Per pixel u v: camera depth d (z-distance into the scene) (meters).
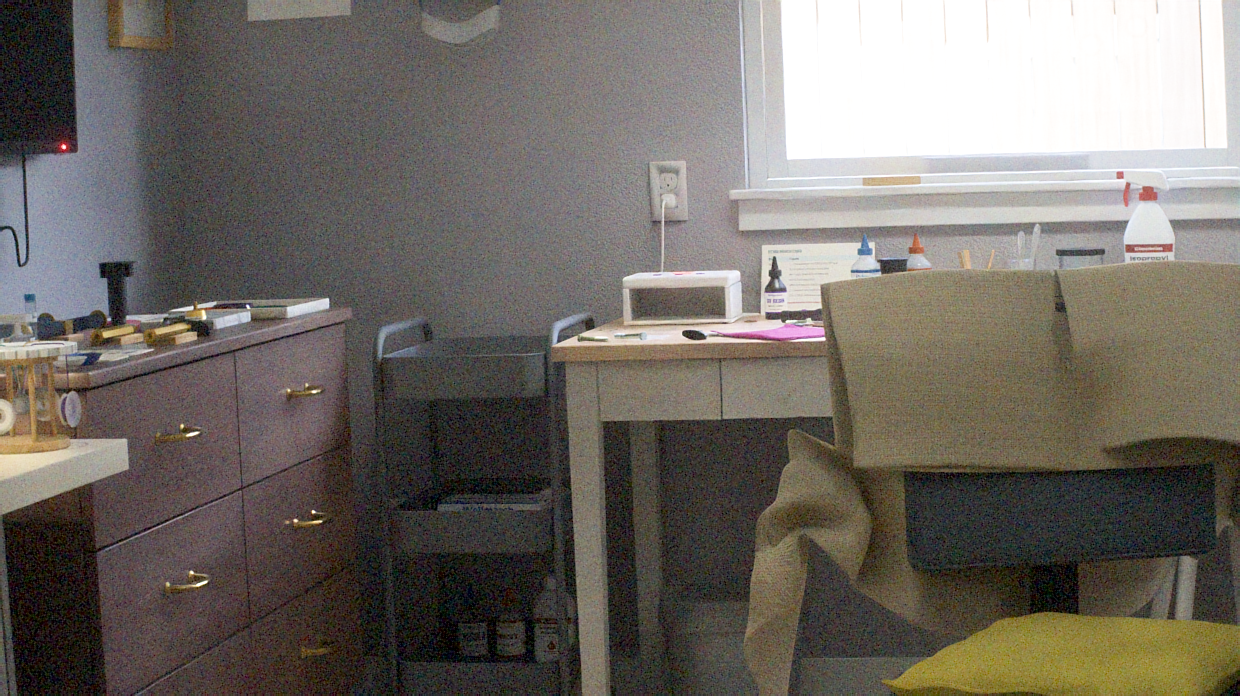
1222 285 2.848
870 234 4.520
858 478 2.902
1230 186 4.358
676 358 3.949
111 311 3.747
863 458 2.764
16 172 3.993
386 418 4.728
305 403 4.028
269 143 4.721
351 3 4.664
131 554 3.252
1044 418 2.814
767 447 4.593
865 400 2.762
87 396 3.117
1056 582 2.897
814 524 2.855
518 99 4.620
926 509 2.812
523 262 4.648
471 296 4.673
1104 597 2.959
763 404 3.965
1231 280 2.855
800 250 4.541
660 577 4.597
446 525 4.250
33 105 3.903
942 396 2.789
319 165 4.706
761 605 2.847
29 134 3.887
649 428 4.551
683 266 4.591
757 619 2.853
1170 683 2.441
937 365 2.783
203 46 4.728
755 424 4.594
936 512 2.813
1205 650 2.558
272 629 3.828
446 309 4.685
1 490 2.644
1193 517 2.838
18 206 4.000
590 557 4.029
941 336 2.791
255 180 4.733
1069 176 4.484
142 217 4.562
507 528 4.230
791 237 4.548
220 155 4.742
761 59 4.572
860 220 4.508
